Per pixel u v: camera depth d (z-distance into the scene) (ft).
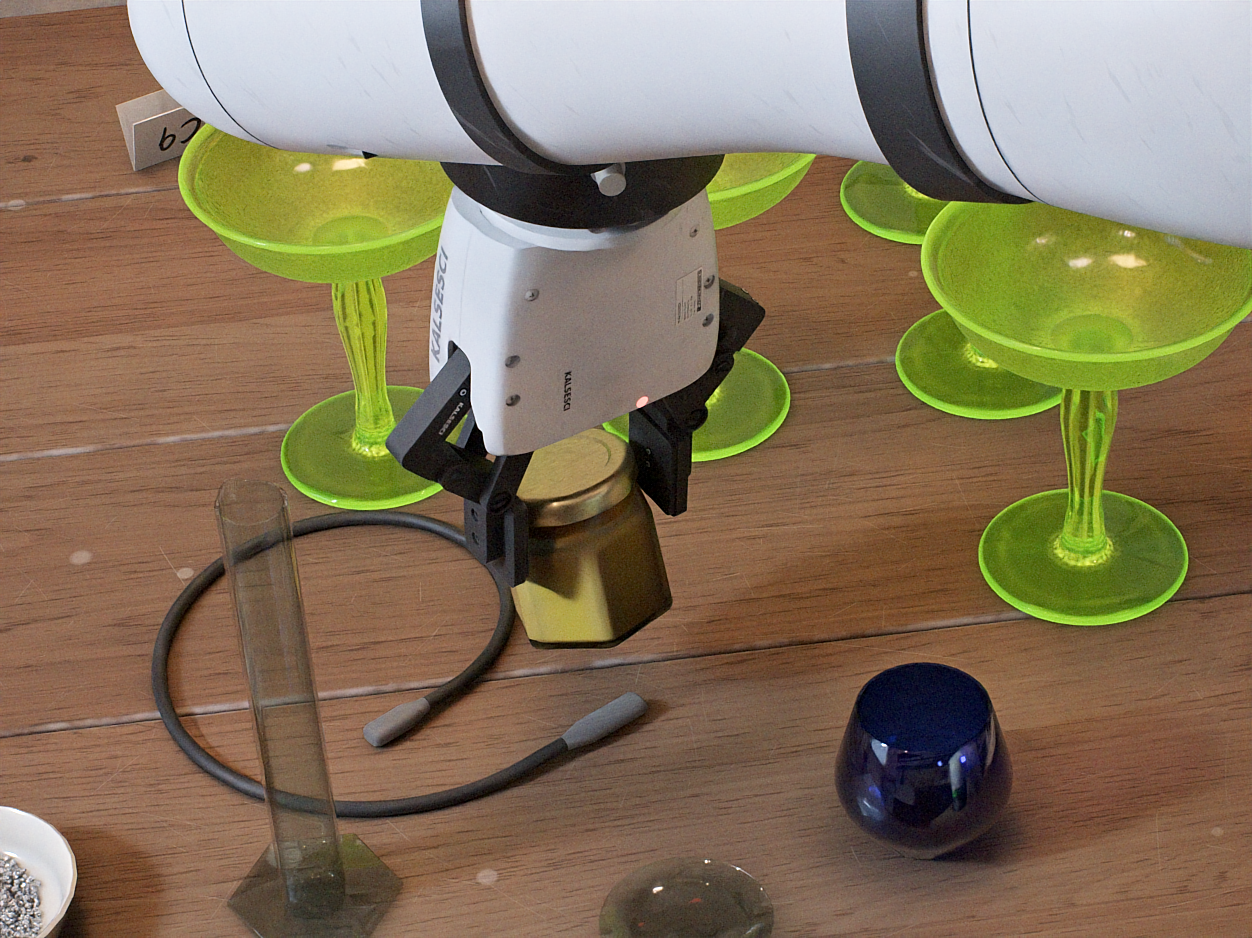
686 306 3.779
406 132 2.892
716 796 4.059
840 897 3.909
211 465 4.651
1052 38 2.392
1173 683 4.175
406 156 2.968
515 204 3.503
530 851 4.001
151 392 4.801
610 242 3.578
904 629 4.293
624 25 2.677
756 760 4.106
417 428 3.745
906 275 4.928
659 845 3.996
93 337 4.921
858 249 4.990
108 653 4.339
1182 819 3.980
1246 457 4.532
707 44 2.640
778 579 4.381
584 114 2.759
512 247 3.583
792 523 4.474
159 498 4.598
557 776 4.103
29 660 4.337
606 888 3.943
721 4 2.617
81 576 4.470
